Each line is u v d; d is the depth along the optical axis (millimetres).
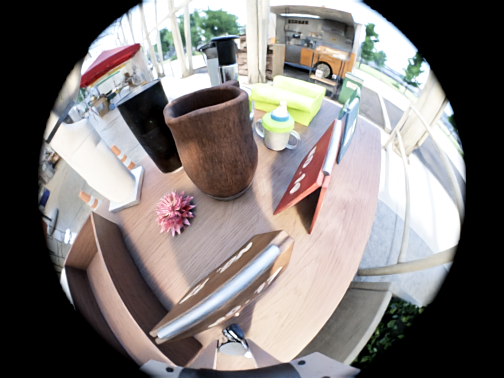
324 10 983
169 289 171
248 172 202
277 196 262
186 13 1681
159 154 244
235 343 99
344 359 170
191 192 272
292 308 156
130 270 158
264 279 104
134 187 263
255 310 158
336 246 204
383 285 349
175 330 53
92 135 131
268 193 266
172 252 207
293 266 194
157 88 162
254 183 279
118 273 124
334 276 177
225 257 206
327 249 203
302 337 124
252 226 233
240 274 81
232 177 187
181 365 55
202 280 169
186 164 169
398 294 266
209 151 146
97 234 136
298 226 229
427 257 205
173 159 274
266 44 1852
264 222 236
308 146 334
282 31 2626
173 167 288
